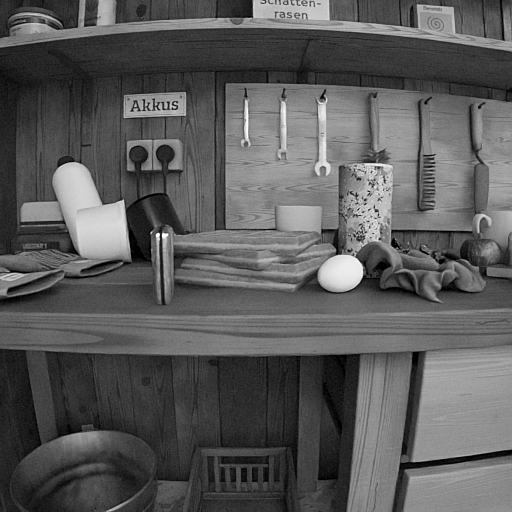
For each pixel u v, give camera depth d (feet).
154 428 3.314
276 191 3.008
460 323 1.134
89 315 1.102
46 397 2.982
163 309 1.173
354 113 2.943
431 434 1.253
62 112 2.943
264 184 2.999
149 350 1.119
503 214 2.164
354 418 1.321
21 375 3.035
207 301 1.285
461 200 3.052
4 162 2.805
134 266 2.109
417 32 2.189
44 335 1.106
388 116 2.951
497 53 2.274
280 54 2.592
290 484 2.613
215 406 3.298
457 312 1.130
